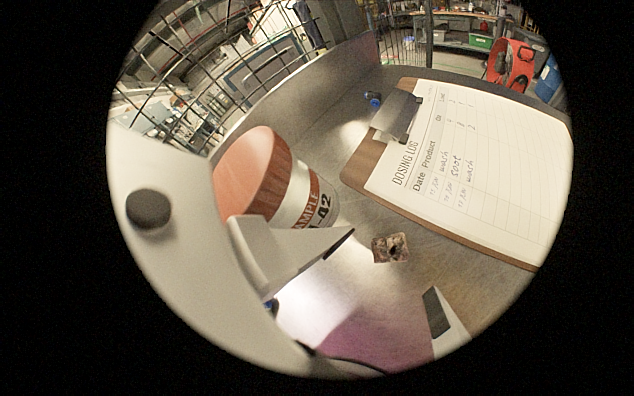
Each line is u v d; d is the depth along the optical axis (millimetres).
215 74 5270
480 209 69
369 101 206
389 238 80
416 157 120
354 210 117
